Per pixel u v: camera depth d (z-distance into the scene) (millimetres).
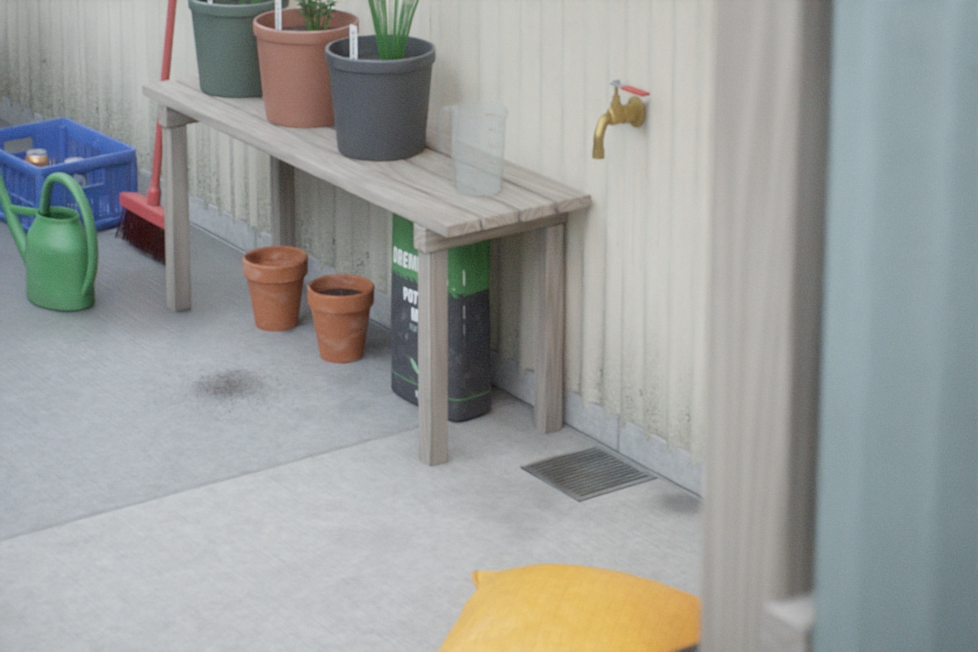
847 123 1658
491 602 4140
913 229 1719
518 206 4998
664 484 4982
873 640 1785
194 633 4372
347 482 4991
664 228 4932
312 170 5289
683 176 4850
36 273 5955
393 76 5243
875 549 1770
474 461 5092
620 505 4886
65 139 6842
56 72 7198
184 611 4452
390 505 4886
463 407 5273
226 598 4501
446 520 4820
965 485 1806
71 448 5155
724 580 1832
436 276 4983
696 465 4921
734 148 1760
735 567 1819
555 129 5194
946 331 1770
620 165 5020
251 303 5998
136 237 6346
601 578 4179
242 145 6338
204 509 4868
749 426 1785
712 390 1815
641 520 4820
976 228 1763
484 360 5285
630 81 4942
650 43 4874
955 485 1805
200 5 5749
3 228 6551
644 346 5023
